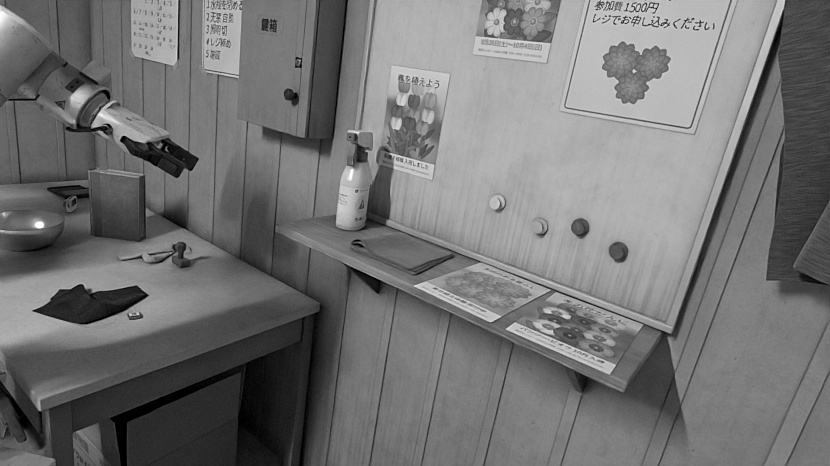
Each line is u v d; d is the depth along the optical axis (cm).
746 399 75.8
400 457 123.0
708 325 77.0
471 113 94.7
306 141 126.2
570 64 82.1
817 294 68.6
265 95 118.8
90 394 90.3
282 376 148.0
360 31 110.3
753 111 69.9
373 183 112.3
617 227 81.7
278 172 134.5
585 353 68.0
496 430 104.5
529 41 85.7
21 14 172.1
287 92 110.1
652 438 84.8
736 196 72.6
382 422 125.0
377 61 106.4
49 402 82.7
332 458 139.5
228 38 138.3
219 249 153.1
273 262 142.2
